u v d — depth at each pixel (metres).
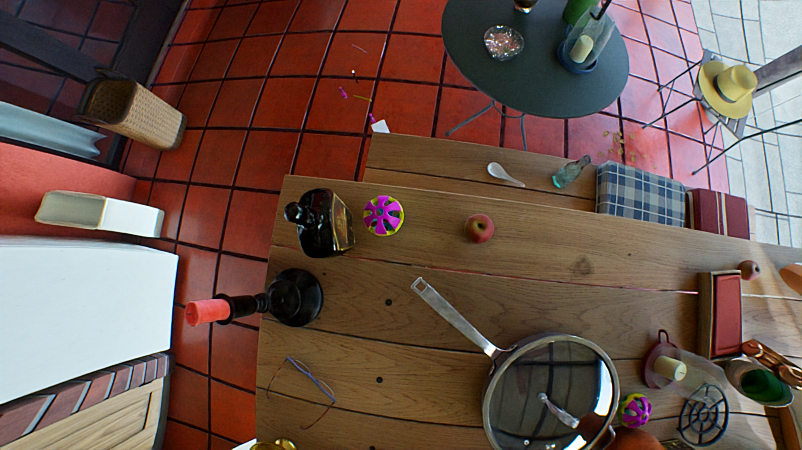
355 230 0.622
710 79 1.068
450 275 0.612
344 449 0.548
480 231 0.568
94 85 1.072
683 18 1.687
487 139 1.467
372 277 0.608
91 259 0.836
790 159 1.521
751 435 0.554
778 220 1.445
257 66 1.525
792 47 1.674
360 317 0.595
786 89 1.614
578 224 0.633
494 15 0.774
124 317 0.963
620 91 0.744
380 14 1.587
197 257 1.345
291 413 0.557
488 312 0.602
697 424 0.558
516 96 0.730
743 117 1.050
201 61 1.538
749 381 0.540
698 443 0.538
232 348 1.280
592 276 0.616
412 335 0.592
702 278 0.599
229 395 1.239
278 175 1.420
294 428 0.551
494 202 0.636
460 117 1.483
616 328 0.599
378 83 1.511
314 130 1.464
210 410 1.221
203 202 1.391
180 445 1.176
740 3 1.742
